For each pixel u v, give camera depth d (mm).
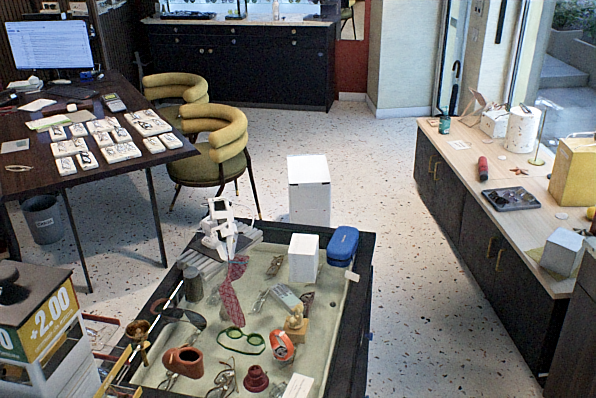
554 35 6388
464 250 3000
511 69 3527
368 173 4201
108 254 3367
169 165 3381
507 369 2428
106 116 3293
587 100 5427
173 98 5785
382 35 4828
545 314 2159
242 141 3279
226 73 5477
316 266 1685
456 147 3263
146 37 5968
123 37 5578
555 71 5903
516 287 2397
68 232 3616
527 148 3142
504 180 2874
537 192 2746
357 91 5633
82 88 4000
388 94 5108
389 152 4528
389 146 4636
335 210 3725
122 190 4121
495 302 2631
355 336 1451
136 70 5724
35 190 2595
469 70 3746
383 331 2673
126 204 3924
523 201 2666
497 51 3512
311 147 4686
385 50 4897
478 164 2991
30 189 2582
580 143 2548
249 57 5327
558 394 2057
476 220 2803
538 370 2269
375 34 5056
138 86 5973
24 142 3107
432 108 5169
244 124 3271
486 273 2717
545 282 2121
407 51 4914
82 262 2924
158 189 4111
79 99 3591
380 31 4850
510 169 2966
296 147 4699
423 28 4819
